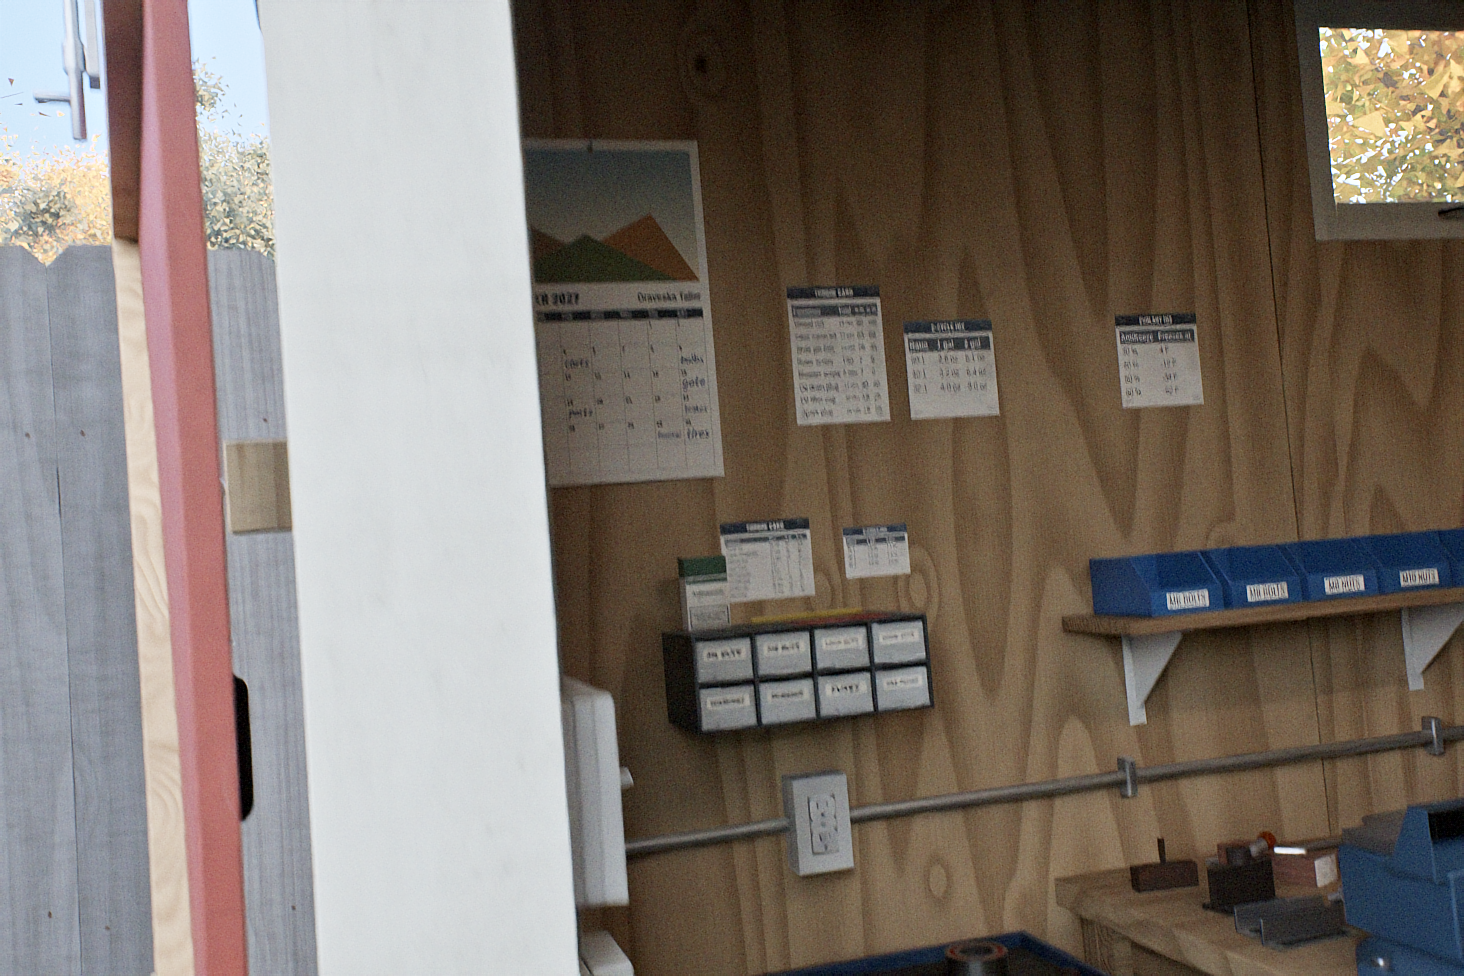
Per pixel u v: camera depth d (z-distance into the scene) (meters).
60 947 1.703
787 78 1.740
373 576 0.634
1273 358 1.921
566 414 1.621
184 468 0.622
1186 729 1.838
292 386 0.630
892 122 1.778
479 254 0.659
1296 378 1.930
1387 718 1.931
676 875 1.625
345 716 0.626
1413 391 1.985
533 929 0.643
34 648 1.718
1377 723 1.926
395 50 0.655
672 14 1.702
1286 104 1.958
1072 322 1.834
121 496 1.759
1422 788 1.939
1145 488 1.847
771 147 1.727
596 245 1.649
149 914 1.734
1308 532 1.917
